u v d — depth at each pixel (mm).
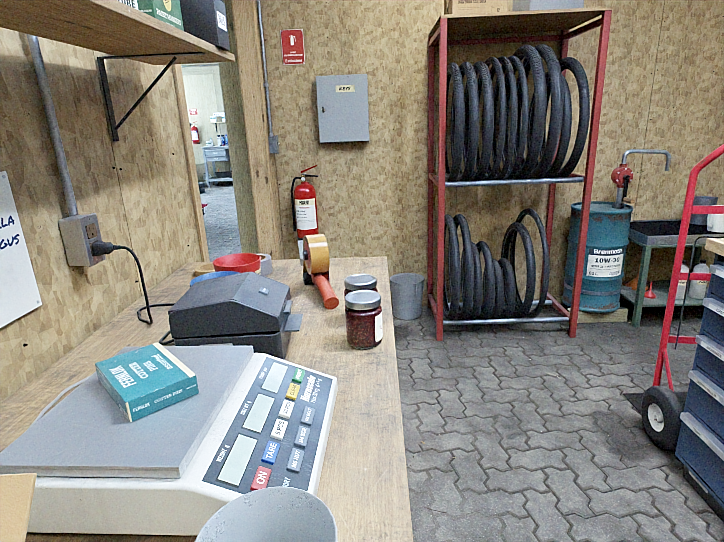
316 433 633
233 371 683
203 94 10463
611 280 2897
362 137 2978
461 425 2082
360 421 720
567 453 1885
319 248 1200
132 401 569
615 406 2171
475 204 3174
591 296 2954
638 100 2946
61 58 1006
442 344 2829
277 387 697
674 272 1848
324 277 1220
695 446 1623
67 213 1011
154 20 833
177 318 840
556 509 1626
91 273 1089
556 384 2366
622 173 2828
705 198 3042
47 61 963
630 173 2827
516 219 3063
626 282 3283
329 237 3271
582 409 2158
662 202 3139
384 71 2930
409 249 3283
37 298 902
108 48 1020
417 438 2009
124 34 877
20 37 891
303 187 3008
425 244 3269
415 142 3058
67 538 534
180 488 492
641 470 1780
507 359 2626
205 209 7782
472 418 2127
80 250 995
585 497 1667
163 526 509
